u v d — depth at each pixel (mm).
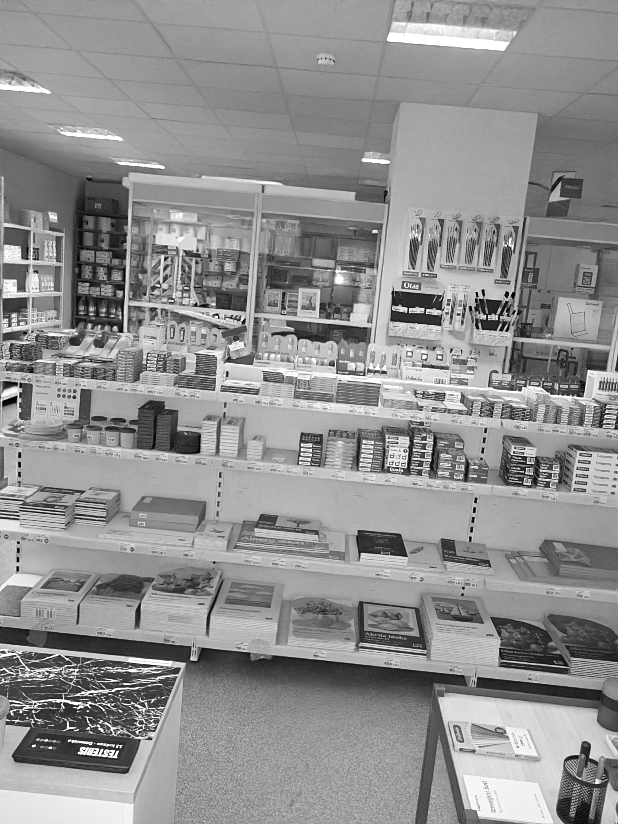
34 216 8475
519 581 3141
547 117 4765
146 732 1470
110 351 3578
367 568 3144
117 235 11442
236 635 3149
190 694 2984
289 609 3509
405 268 4821
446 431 3405
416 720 2948
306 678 3182
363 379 3183
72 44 4114
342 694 3084
